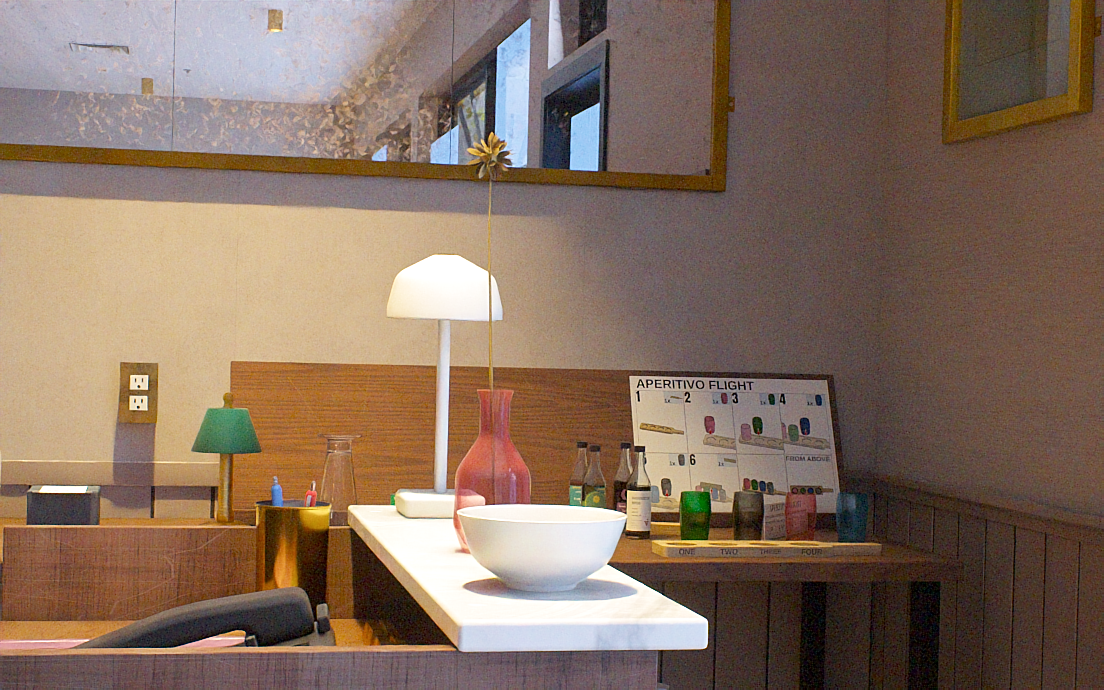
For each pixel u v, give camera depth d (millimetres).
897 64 3653
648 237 3601
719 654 3644
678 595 3625
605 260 3583
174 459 3412
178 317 3410
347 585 1767
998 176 3189
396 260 3496
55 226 3361
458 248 3521
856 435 3699
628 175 3566
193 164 3389
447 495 1690
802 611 3634
